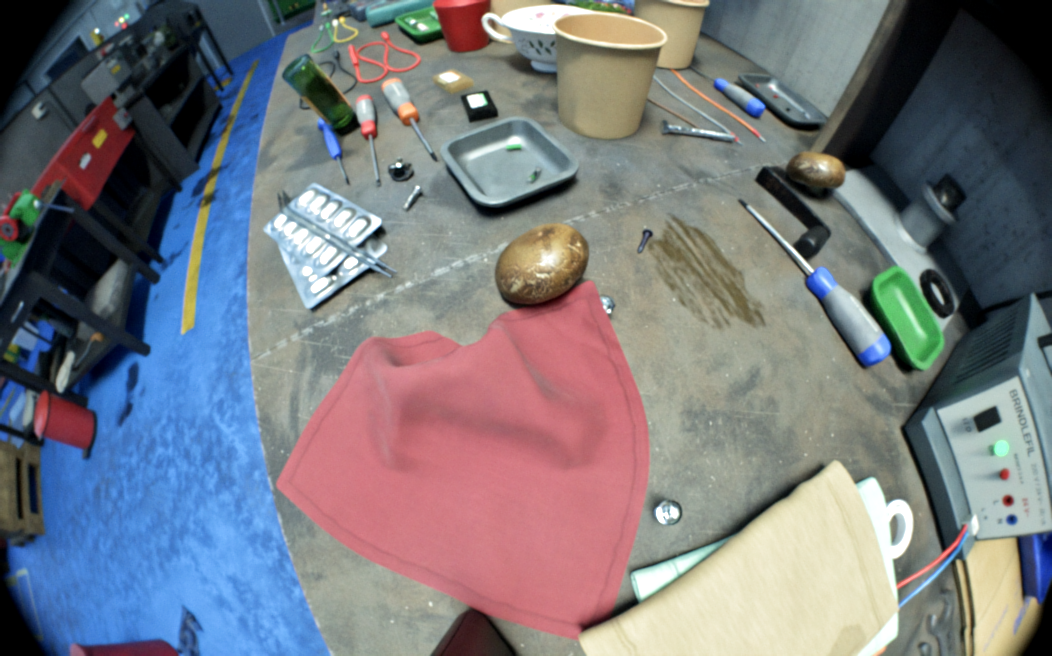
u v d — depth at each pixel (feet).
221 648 2.236
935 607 0.386
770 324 0.718
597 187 0.883
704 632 0.419
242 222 4.666
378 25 1.564
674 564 0.508
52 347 3.202
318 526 0.573
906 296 0.719
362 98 1.032
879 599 0.387
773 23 1.082
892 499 0.536
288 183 0.959
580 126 0.949
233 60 9.651
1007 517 0.281
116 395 3.485
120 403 3.432
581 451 0.588
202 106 6.484
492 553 0.538
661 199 0.866
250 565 2.729
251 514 2.960
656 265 0.782
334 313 0.754
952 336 0.689
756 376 0.672
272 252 0.841
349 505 0.587
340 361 0.707
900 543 0.467
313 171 0.972
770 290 0.753
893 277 0.727
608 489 0.592
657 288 0.757
